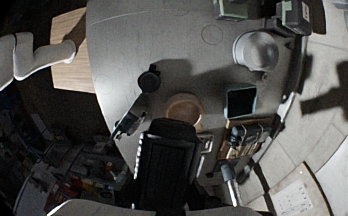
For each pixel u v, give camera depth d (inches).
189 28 9.99
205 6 8.61
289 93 12.73
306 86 9.95
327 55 5.34
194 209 2.79
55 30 10.95
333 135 5.40
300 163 9.89
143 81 12.34
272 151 16.81
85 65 16.17
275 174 14.58
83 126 61.56
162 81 13.00
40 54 7.33
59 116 57.24
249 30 9.73
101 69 11.79
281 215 8.49
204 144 18.47
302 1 3.13
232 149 18.14
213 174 24.39
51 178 36.04
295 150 11.49
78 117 57.74
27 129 68.59
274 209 10.72
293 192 8.72
